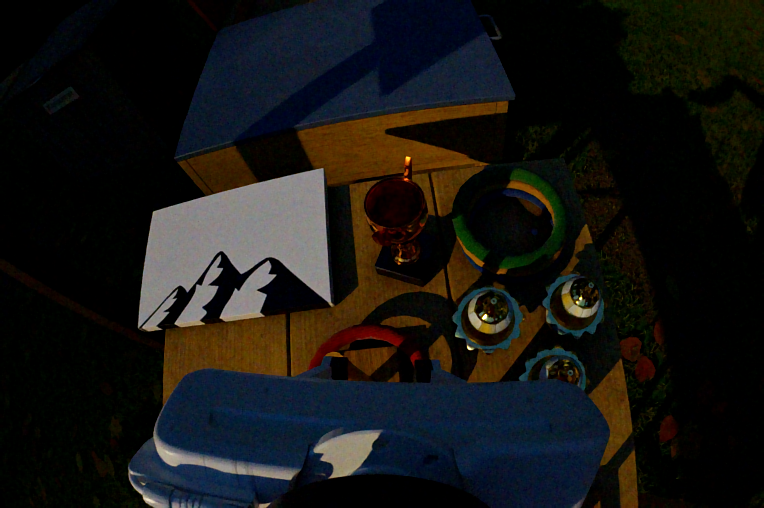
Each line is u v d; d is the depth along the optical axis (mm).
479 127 911
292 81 930
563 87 1591
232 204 567
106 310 778
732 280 1125
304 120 861
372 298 500
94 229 1653
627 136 1441
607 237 1279
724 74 1546
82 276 708
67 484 1120
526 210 520
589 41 1722
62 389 1302
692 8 1845
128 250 1553
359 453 132
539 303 467
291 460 129
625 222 1290
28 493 1083
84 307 708
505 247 503
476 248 451
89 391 1287
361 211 553
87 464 1159
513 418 161
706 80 1518
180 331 516
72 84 1193
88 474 1135
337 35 994
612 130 1462
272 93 922
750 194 1246
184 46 1816
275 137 883
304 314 503
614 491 357
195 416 147
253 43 1049
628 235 1268
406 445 132
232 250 534
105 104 1358
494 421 160
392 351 447
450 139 946
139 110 1447
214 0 1129
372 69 905
